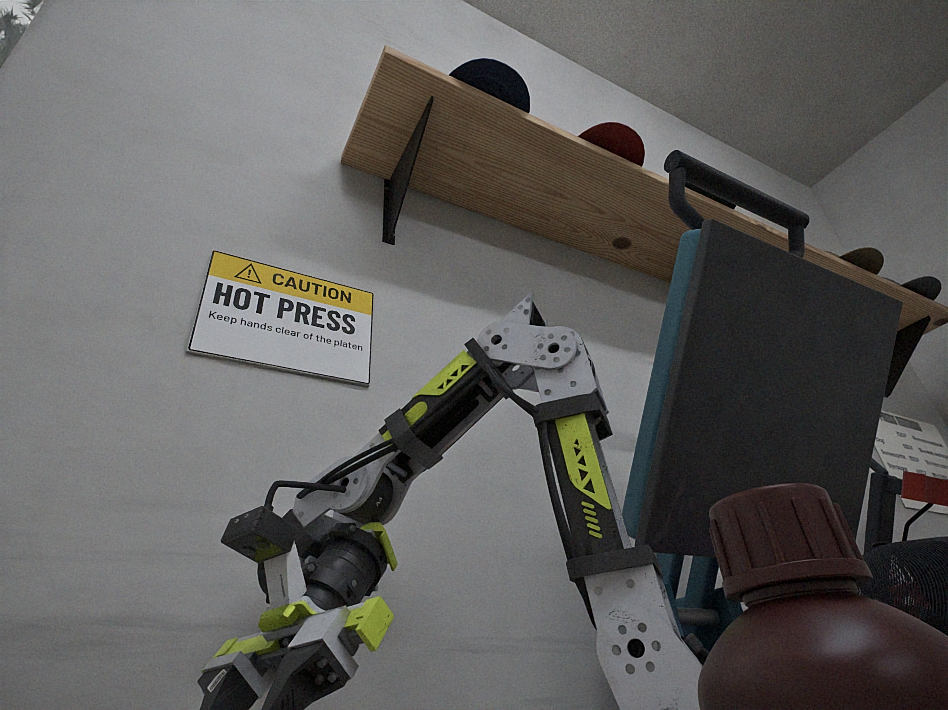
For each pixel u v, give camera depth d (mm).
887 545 565
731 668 168
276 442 752
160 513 646
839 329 750
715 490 669
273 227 933
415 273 1038
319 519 584
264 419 760
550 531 893
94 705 542
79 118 860
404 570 748
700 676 185
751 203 855
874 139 2270
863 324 771
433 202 1169
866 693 145
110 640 571
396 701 666
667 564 774
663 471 632
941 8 1868
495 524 850
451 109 1014
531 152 1102
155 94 955
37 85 855
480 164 1117
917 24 1905
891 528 1160
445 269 1083
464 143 1074
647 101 2056
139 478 654
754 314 679
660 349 673
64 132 836
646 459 656
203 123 974
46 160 800
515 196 1192
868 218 2220
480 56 1601
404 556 757
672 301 672
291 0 1287
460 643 735
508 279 1160
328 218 1003
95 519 615
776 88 2055
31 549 578
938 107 2092
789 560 181
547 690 761
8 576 559
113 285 754
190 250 836
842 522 194
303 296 884
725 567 197
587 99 1811
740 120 2154
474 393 627
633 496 661
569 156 1117
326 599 487
